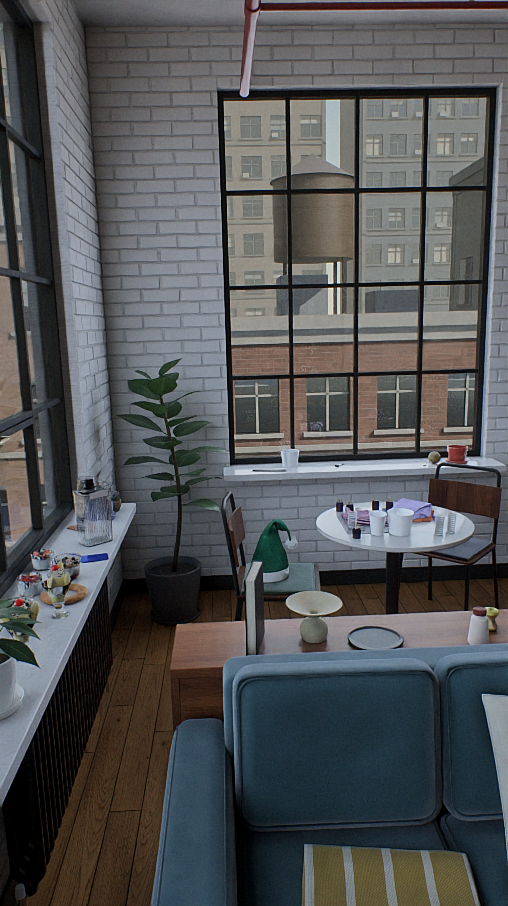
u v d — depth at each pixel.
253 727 1.593
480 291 4.036
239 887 1.503
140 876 2.048
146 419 3.679
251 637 1.915
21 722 1.494
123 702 2.995
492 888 1.464
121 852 2.143
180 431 3.700
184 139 3.691
